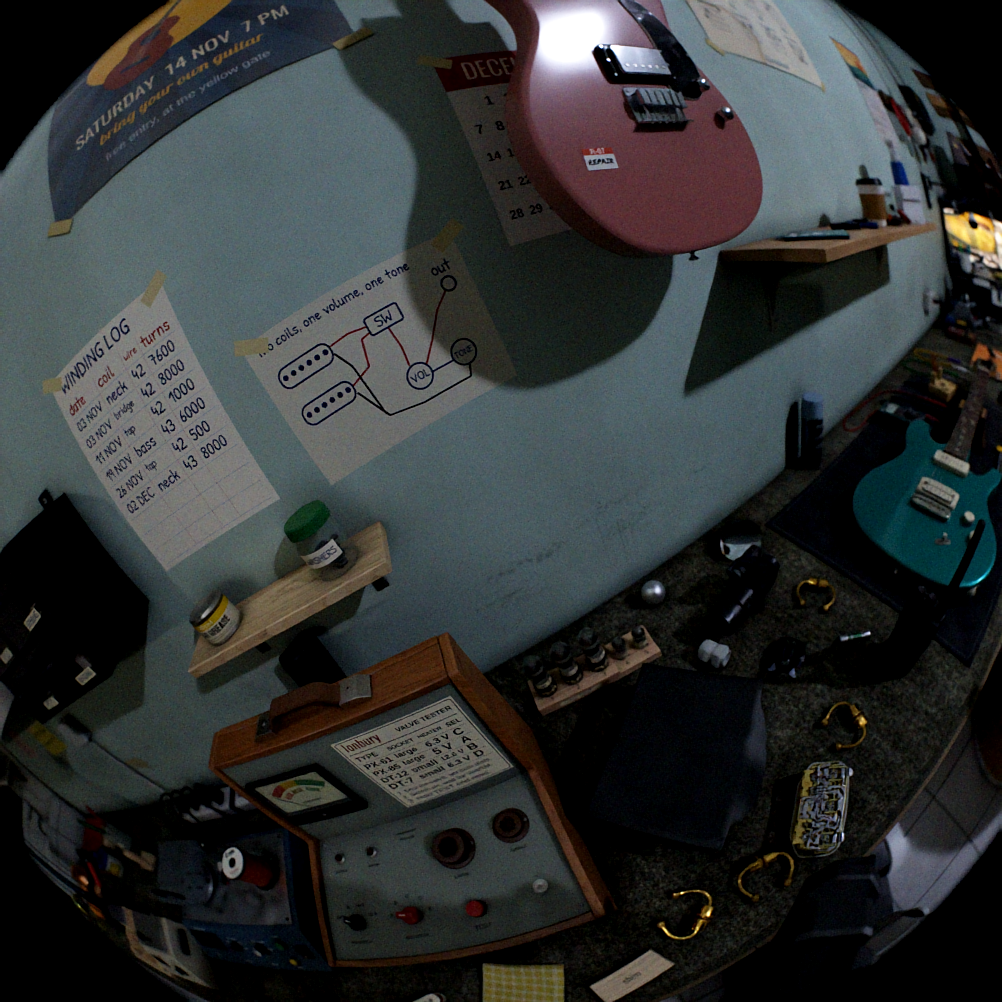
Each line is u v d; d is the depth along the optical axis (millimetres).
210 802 500
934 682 282
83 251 208
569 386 496
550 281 431
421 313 398
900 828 418
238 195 271
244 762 320
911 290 769
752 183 313
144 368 302
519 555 579
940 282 887
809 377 675
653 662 552
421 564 527
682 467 627
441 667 350
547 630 670
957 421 463
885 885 257
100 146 146
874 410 749
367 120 281
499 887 290
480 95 300
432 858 337
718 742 353
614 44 205
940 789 406
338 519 461
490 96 304
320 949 239
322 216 317
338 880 322
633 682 539
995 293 577
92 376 274
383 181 321
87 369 267
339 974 228
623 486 596
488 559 562
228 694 500
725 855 283
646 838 342
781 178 459
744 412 634
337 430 418
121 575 359
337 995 189
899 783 222
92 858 293
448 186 346
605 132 252
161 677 443
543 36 190
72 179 146
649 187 286
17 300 172
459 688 345
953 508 385
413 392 432
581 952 238
